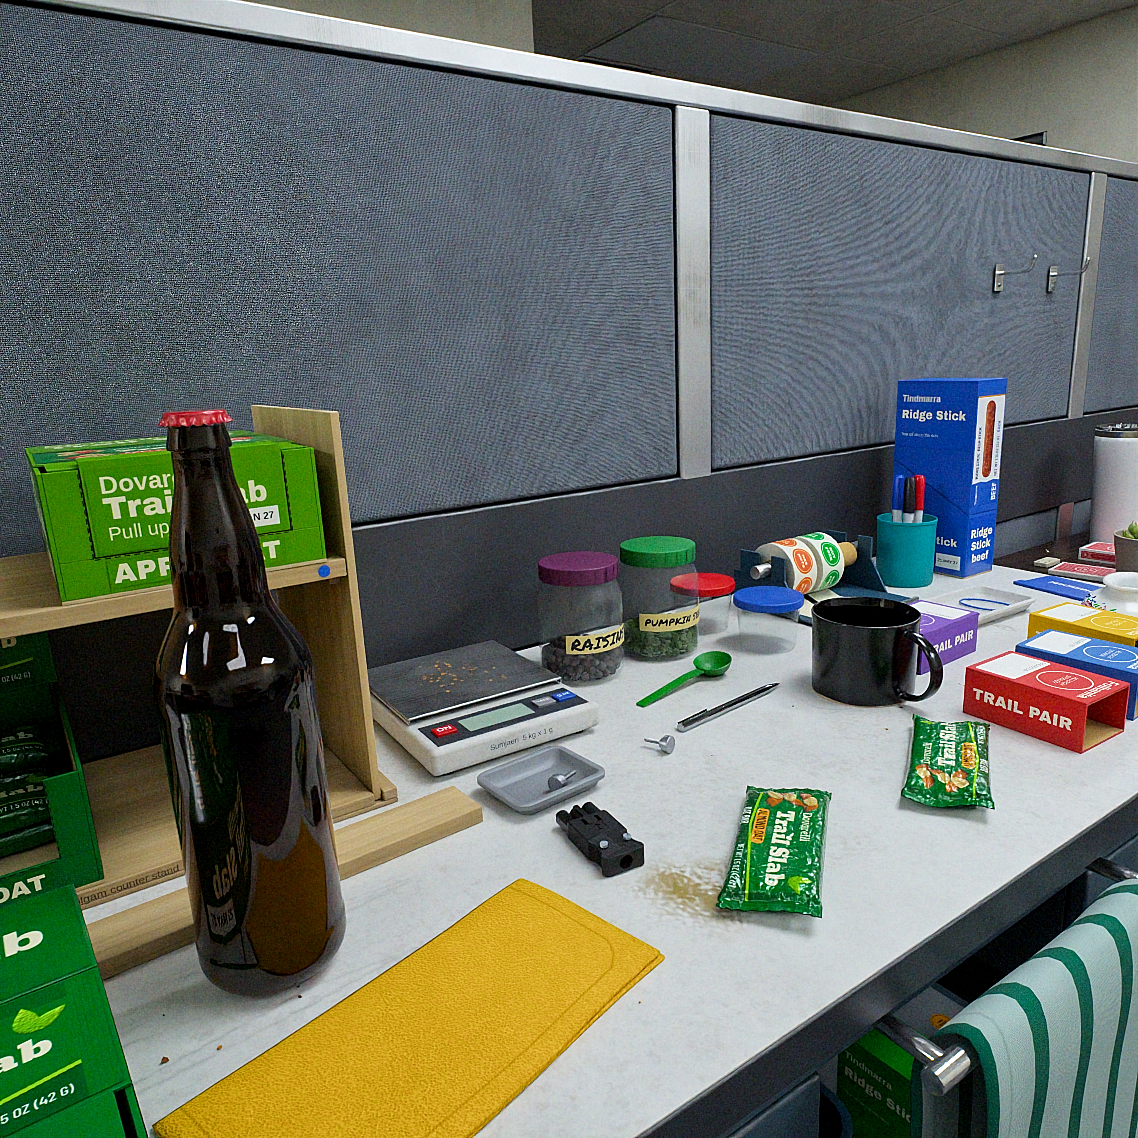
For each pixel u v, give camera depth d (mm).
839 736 688
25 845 542
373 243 763
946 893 488
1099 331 1526
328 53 723
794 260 1064
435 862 540
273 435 656
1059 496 1545
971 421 1069
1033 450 1465
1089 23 4325
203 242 685
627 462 971
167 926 471
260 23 677
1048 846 528
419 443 822
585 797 611
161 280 673
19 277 621
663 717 738
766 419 1086
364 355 776
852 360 1160
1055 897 661
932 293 1233
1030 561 1420
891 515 1132
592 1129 349
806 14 4090
